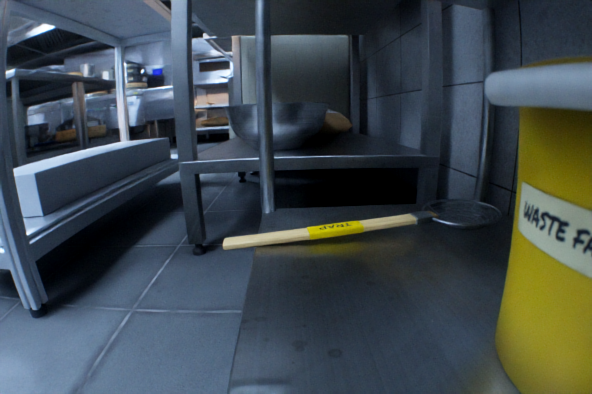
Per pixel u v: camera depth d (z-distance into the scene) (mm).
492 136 510
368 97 1411
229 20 807
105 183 827
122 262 680
